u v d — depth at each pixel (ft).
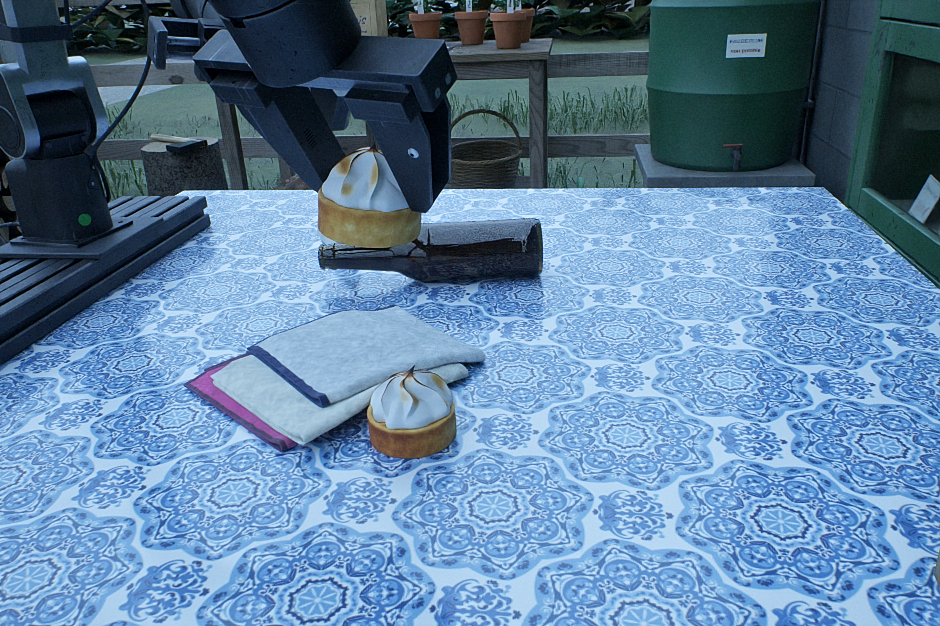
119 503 1.518
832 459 1.556
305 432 1.624
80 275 2.441
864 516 1.392
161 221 2.883
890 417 1.691
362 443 1.681
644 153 9.640
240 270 2.753
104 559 1.369
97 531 1.442
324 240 3.009
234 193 3.803
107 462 1.654
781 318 2.190
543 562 1.316
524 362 2.004
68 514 1.493
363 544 1.378
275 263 2.808
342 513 1.461
